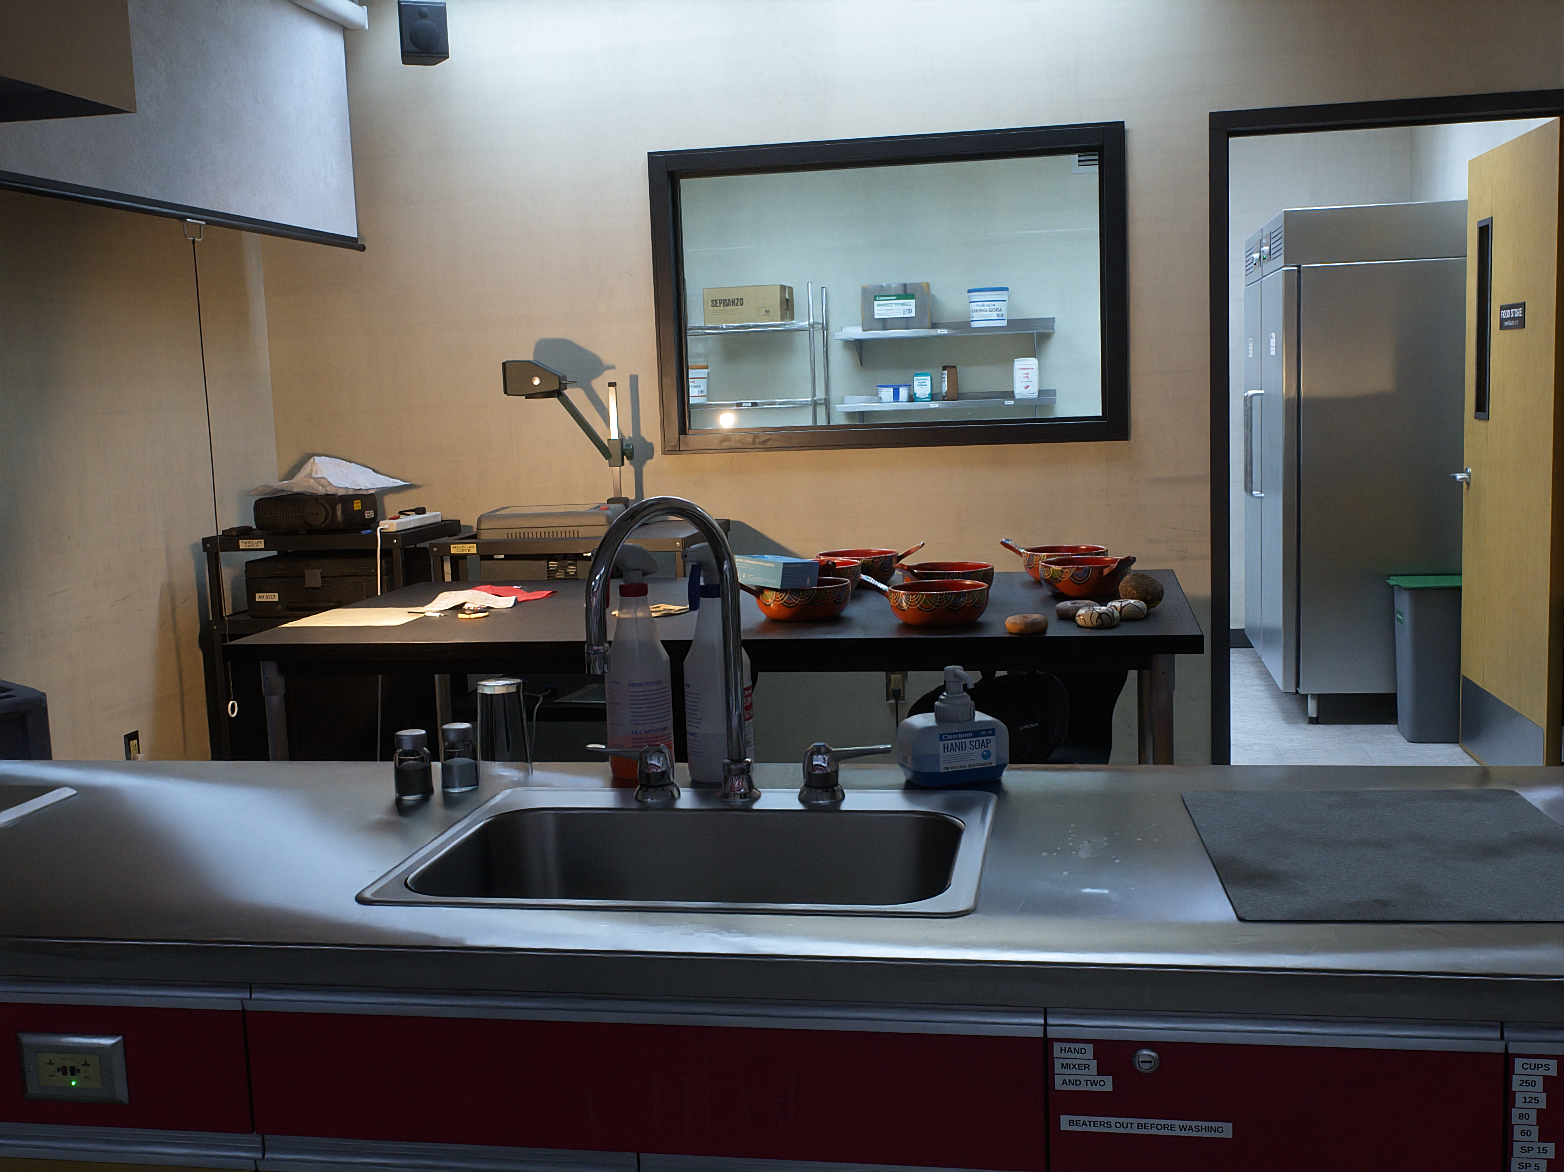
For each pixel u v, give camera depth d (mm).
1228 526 4990
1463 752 5936
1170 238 4841
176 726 4813
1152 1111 1409
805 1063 1460
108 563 4489
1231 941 1421
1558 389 4853
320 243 4881
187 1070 1573
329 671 3573
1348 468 6309
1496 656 5499
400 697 5171
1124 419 4922
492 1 5106
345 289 5316
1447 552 6286
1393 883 1553
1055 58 4832
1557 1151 1353
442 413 5313
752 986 1436
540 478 5284
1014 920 1498
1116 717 5057
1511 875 1564
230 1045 1561
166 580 4771
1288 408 6319
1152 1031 1400
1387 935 1421
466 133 5176
